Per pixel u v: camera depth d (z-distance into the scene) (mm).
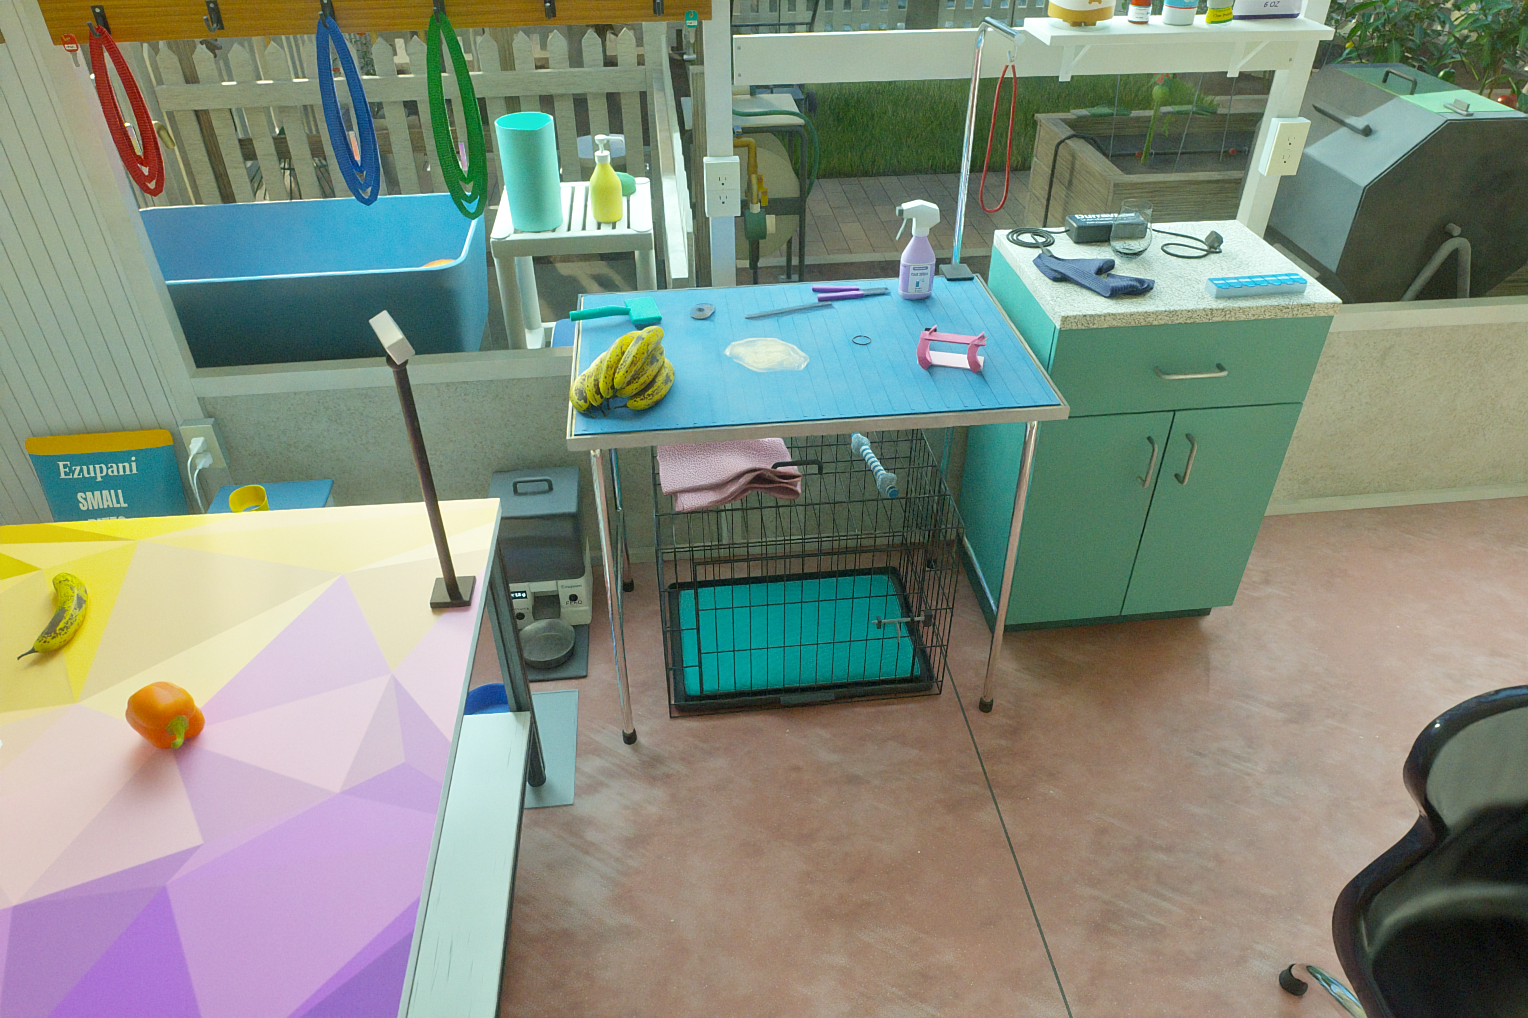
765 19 7215
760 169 3550
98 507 2298
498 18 1888
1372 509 2875
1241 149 3832
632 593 2606
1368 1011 1340
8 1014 1024
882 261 4286
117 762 1286
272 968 1066
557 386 2392
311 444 2410
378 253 2732
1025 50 2024
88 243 2059
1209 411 2074
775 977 1785
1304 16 2059
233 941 1090
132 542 1649
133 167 1936
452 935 1603
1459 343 2602
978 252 4355
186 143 3886
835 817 2055
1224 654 2417
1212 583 2366
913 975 1787
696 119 3038
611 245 2300
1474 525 2812
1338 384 2636
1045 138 3949
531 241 2274
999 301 2244
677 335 2015
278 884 1146
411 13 1866
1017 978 1780
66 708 1360
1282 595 2584
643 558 2697
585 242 2289
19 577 1579
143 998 1039
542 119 2255
